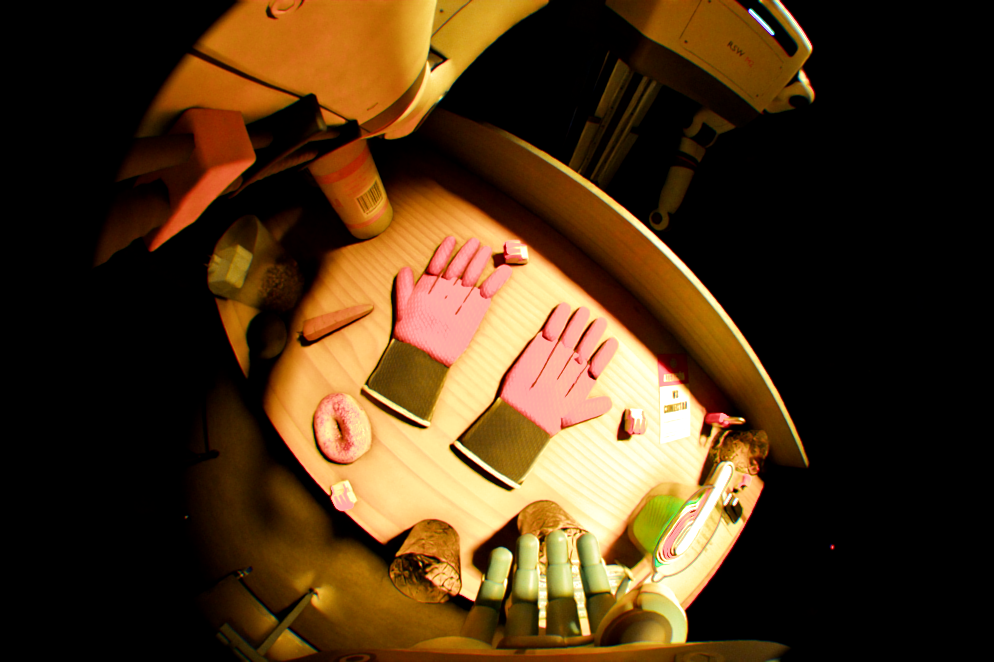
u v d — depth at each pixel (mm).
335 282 342
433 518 282
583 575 95
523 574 98
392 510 276
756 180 2400
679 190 532
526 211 413
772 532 1081
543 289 381
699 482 335
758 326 1543
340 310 313
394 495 283
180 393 776
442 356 315
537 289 379
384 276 355
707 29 88
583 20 521
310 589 673
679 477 335
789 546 1020
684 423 358
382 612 741
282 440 941
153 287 818
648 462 336
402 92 61
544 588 220
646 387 365
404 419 312
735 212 1894
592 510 309
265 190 1272
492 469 292
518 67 2056
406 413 295
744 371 299
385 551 887
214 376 910
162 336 795
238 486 774
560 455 326
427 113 153
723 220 1789
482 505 296
